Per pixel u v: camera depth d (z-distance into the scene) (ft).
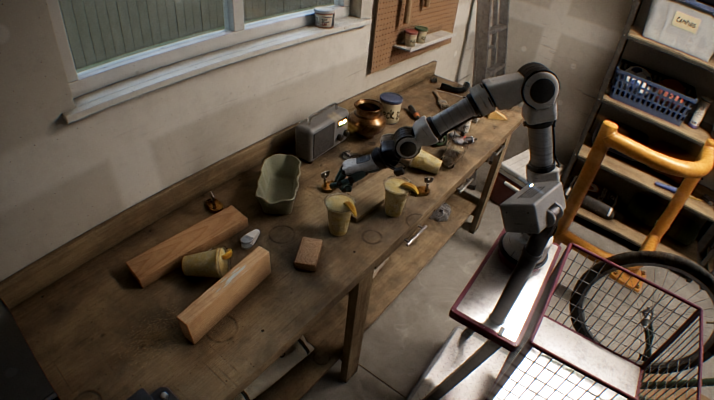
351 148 5.570
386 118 6.135
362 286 4.554
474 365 4.004
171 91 3.679
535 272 4.225
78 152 3.164
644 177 8.204
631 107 7.572
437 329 6.911
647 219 8.922
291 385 5.157
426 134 3.487
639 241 8.679
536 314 4.096
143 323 3.196
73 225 3.409
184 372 2.915
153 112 3.623
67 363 2.804
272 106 4.922
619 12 7.844
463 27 8.333
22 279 3.080
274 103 4.925
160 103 3.641
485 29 8.091
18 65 2.447
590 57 8.740
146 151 3.754
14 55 2.392
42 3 2.386
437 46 7.595
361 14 5.439
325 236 4.211
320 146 5.127
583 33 8.572
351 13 5.516
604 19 8.122
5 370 3.281
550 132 3.422
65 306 3.201
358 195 4.682
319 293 3.641
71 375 2.735
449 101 7.094
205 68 3.746
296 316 3.429
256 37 4.438
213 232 3.932
